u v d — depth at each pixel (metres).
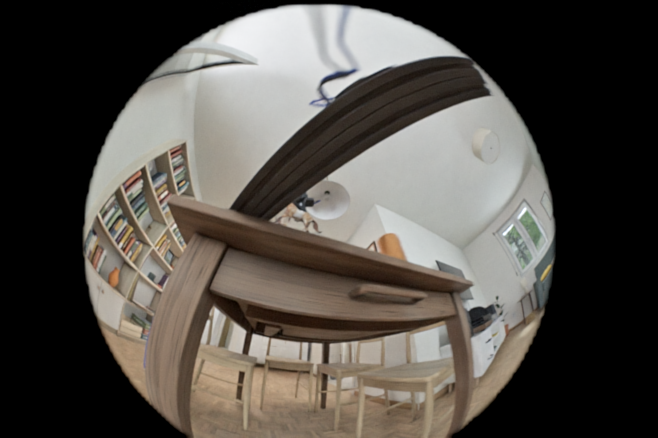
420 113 0.091
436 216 2.115
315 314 0.210
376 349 1.182
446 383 0.603
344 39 0.542
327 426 0.472
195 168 1.623
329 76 0.114
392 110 0.095
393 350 0.992
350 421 0.525
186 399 0.069
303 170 0.151
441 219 2.149
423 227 2.336
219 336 3.644
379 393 0.856
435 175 1.587
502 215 1.697
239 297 0.183
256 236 0.204
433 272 0.282
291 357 2.542
